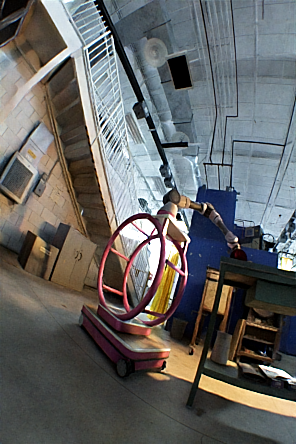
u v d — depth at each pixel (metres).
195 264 3.310
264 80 3.177
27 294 1.151
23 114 2.052
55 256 2.239
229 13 2.308
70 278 2.551
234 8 2.172
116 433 0.386
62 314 1.268
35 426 0.258
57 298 1.621
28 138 2.223
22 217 2.420
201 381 1.087
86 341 1.035
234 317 2.596
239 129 4.981
